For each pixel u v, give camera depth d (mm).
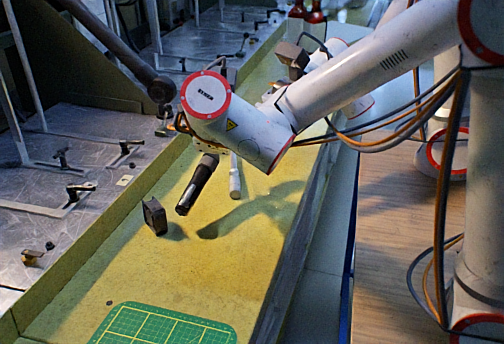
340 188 2472
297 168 1172
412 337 818
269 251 913
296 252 1325
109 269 878
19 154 1059
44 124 1193
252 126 714
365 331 826
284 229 970
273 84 1132
